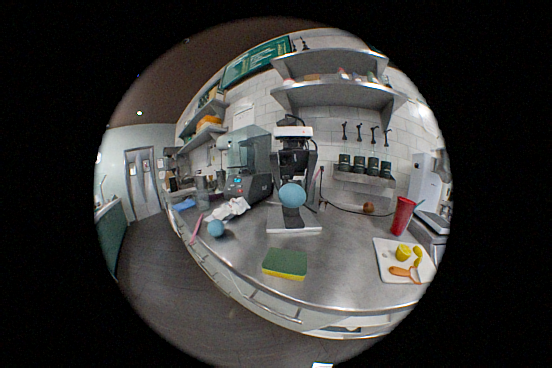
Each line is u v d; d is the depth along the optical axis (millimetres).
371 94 205
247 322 423
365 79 231
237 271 194
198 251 474
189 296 505
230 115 864
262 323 427
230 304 568
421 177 166
